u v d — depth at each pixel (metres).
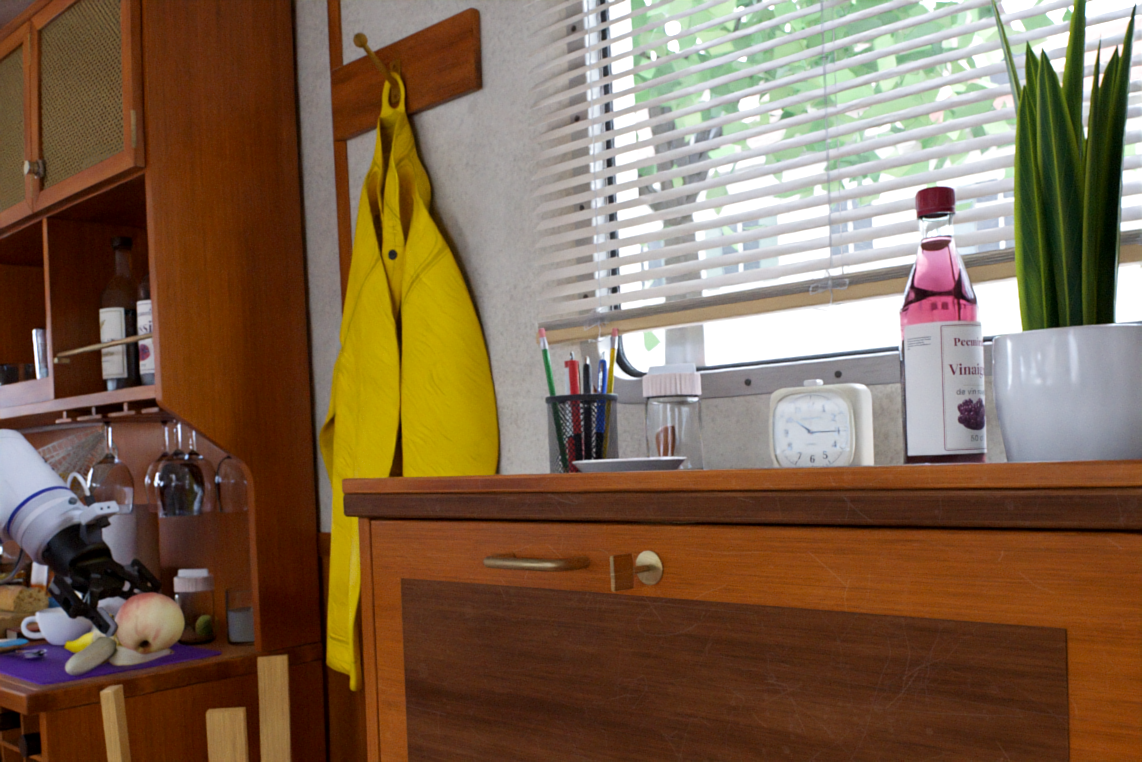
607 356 1.399
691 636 0.857
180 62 1.658
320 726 1.817
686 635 0.860
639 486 0.873
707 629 0.846
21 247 2.126
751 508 0.802
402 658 1.109
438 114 1.585
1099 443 0.798
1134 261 0.918
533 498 0.955
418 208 1.546
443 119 1.578
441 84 1.553
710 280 1.228
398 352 1.540
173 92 1.650
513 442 1.511
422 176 1.574
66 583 1.440
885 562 0.745
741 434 1.255
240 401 1.722
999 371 0.846
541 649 0.970
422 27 1.600
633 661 0.898
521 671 0.989
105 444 1.993
